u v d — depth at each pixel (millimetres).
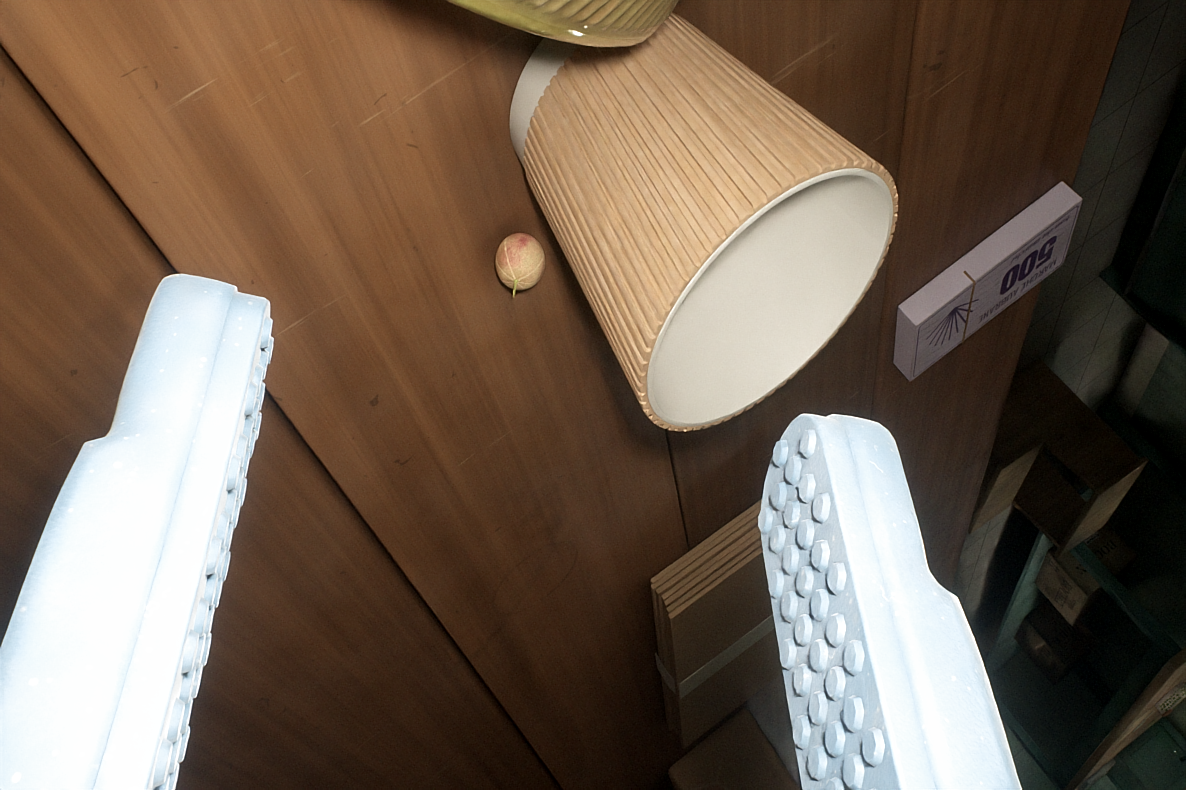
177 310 108
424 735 724
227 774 607
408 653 637
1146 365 4697
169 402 101
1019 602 5736
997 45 571
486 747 800
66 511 91
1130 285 3764
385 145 381
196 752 573
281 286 397
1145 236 3635
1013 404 3989
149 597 89
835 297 404
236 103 338
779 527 131
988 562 5822
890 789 101
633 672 877
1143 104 3139
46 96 305
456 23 365
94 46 303
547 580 679
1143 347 4653
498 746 813
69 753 79
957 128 603
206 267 372
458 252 438
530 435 558
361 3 340
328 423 461
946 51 547
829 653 115
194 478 97
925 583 115
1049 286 3668
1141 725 5620
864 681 108
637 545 722
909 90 555
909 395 826
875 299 686
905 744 102
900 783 99
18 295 340
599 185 358
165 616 89
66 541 89
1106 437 3918
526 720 811
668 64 365
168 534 93
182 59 320
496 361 500
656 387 385
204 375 104
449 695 706
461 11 363
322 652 581
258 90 340
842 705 111
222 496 99
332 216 389
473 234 436
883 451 126
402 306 440
